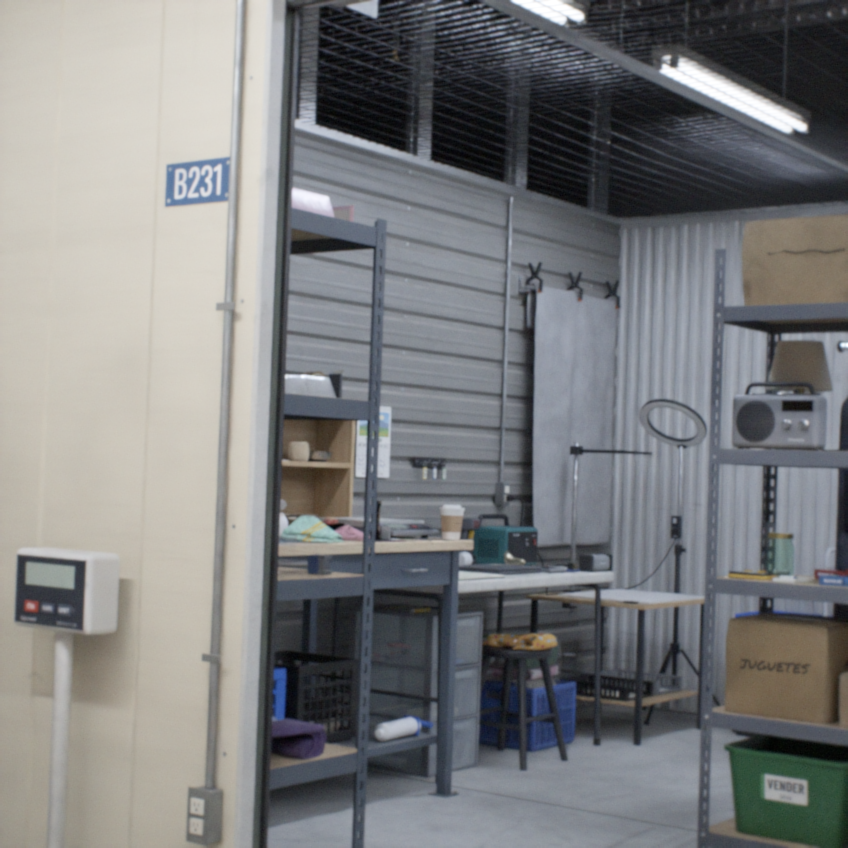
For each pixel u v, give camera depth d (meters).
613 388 7.801
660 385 7.826
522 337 7.286
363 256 6.298
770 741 4.836
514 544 6.706
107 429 3.348
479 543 6.739
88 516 3.371
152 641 3.236
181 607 3.191
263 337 3.113
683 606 7.680
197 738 3.147
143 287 3.302
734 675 4.580
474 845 4.803
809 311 4.460
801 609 7.318
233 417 3.129
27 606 3.278
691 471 7.697
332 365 6.147
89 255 3.407
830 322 4.854
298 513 5.838
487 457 7.027
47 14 3.529
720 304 4.624
